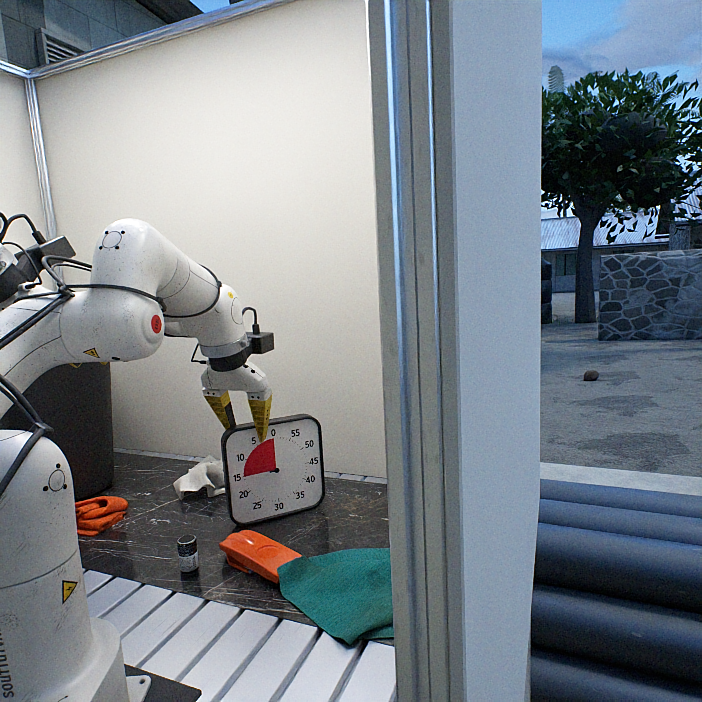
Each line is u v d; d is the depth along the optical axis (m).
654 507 1.522
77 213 1.295
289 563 0.707
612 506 1.563
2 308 0.683
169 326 0.734
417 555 0.172
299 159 1.029
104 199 1.252
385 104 0.147
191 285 0.627
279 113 1.029
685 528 1.367
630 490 1.593
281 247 1.078
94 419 1.028
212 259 1.153
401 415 0.162
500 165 0.253
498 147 0.244
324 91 0.985
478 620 0.194
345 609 0.647
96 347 0.513
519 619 0.424
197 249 1.165
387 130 0.148
